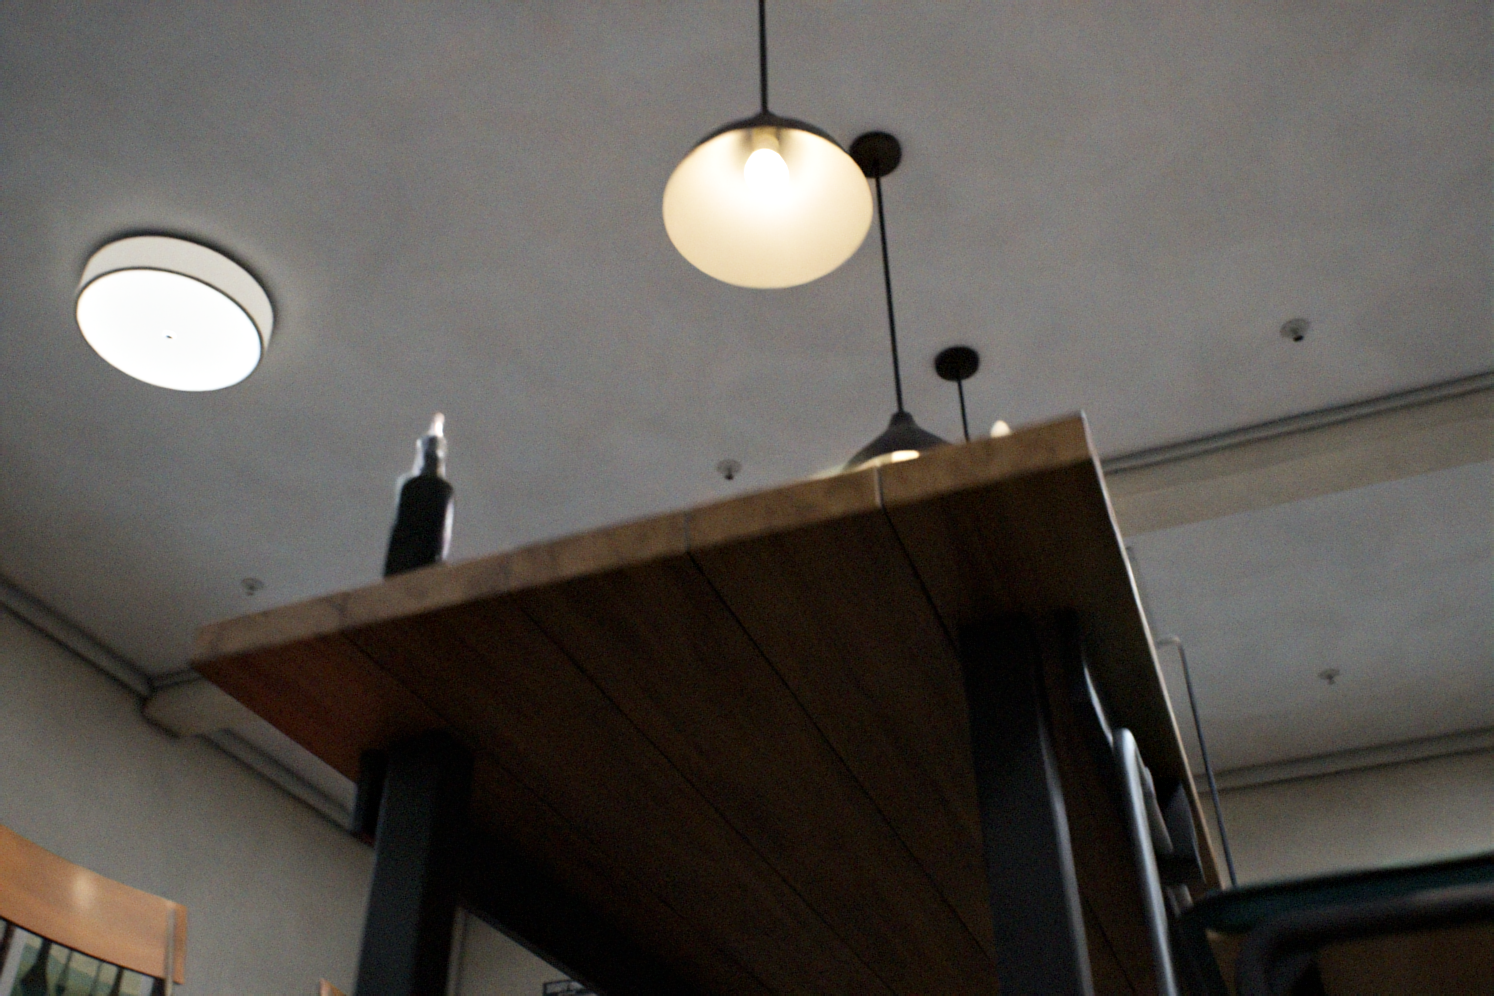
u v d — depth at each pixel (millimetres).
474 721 1315
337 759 1376
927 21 2867
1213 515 4047
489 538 4331
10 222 3278
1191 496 3972
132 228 3297
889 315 2828
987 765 1103
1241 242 3366
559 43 2900
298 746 5450
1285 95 3023
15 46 2894
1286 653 4945
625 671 1242
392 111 3034
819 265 2091
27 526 4257
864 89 3000
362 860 6002
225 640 1226
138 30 2866
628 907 1706
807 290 3482
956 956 1862
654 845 1554
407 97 3005
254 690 1263
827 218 2083
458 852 1300
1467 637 4869
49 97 2996
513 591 1136
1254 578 4554
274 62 2931
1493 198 3263
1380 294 3513
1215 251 3389
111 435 3911
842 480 1074
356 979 1205
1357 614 4739
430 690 1266
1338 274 3455
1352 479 3915
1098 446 3993
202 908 5034
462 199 3235
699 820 1501
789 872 1621
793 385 3769
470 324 3568
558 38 2891
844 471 1078
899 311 3545
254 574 4479
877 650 1216
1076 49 2924
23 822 4381
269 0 2813
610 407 3835
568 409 3840
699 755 1376
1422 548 4424
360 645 1201
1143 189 3231
